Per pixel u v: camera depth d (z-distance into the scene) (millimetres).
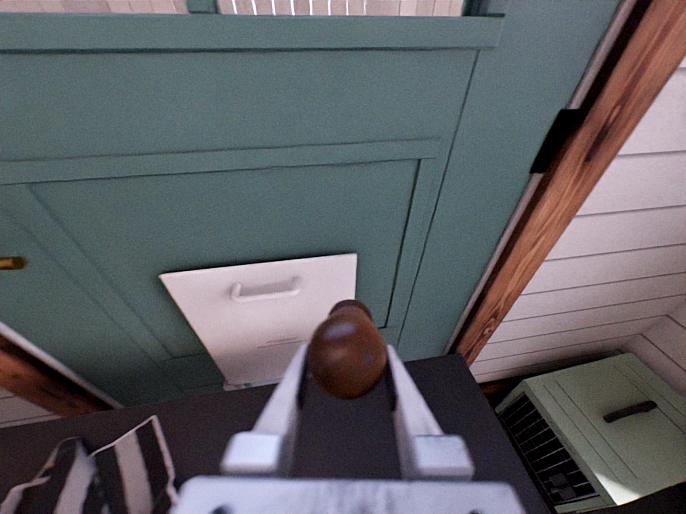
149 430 343
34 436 339
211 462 319
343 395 120
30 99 257
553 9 279
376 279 516
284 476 92
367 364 118
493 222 468
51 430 344
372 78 293
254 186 352
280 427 98
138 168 310
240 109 292
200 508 68
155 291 443
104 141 290
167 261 407
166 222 365
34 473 311
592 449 711
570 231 516
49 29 226
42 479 293
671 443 722
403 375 124
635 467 682
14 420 630
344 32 259
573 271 610
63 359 517
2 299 403
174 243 389
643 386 839
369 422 352
